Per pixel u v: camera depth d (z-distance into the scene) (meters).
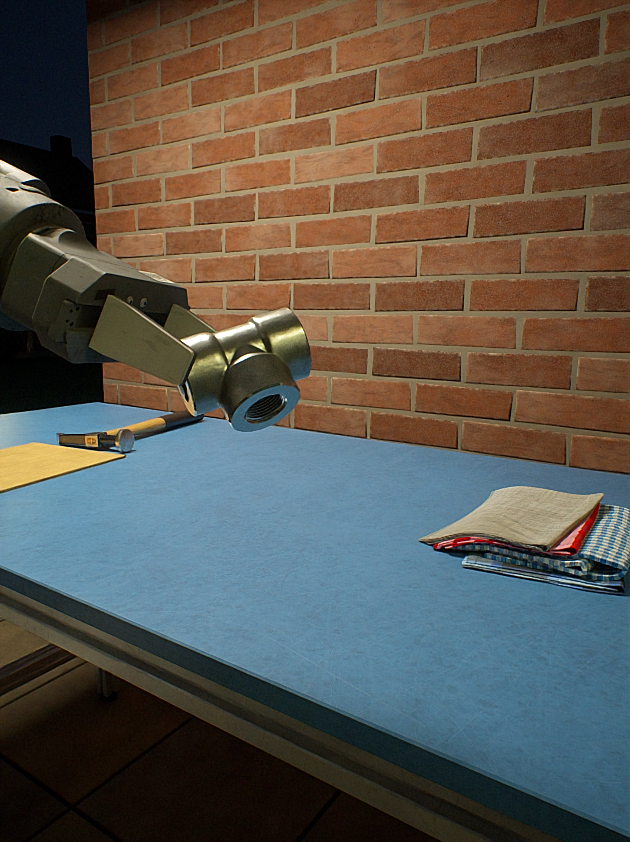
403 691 0.387
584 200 1.148
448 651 0.433
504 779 0.315
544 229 1.193
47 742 1.520
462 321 1.309
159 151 1.725
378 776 0.379
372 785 0.374
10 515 0.711
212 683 0.443
